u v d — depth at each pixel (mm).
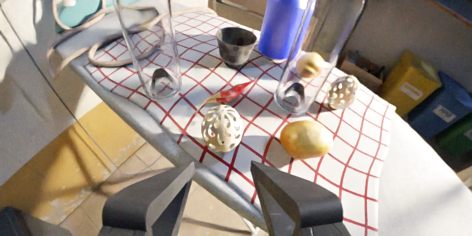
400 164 225
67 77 555
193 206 966
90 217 852
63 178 721
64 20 385
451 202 187
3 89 381
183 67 307
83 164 800
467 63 1104
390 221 176
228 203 193
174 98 263
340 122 263
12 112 430
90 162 836
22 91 436
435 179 211
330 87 272
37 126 527
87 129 738
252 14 859
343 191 198
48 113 547
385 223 175
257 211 182
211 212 955
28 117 485
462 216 173
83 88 633
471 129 1033
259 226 184
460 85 1126
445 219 173
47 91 512
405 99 1348
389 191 200
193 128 235
